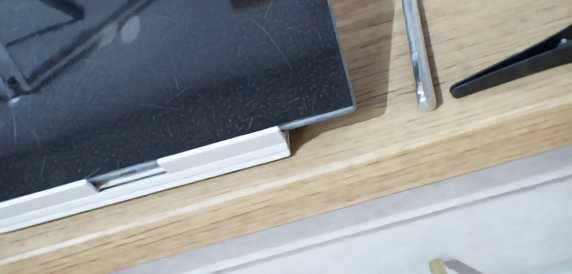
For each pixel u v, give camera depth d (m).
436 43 0.373
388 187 0.338
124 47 0.381
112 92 0.369
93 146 0.356
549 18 0.357
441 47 0.369
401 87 0.354
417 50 0.359
